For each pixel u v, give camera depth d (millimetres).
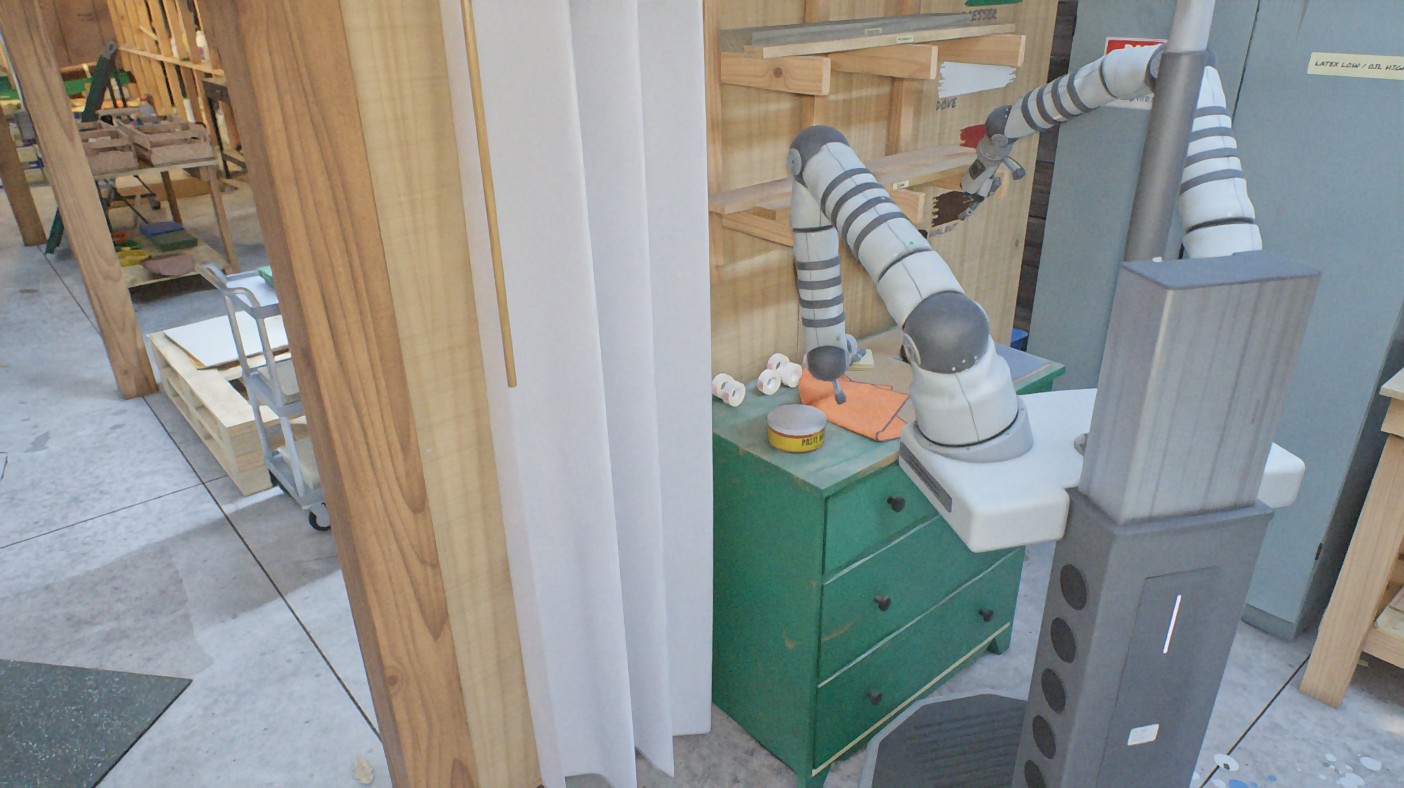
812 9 1856
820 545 1752
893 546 1922
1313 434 2288
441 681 1800
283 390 2930
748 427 1888
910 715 1958
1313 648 2297
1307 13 2038
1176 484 1183
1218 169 1400
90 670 2502
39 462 3599
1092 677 1285
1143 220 1203
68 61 9103
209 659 2548
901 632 2071
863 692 2046
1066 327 2724
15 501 3335
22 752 2243
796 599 1844
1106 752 1361
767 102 1889
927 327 1287
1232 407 1147
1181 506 1202
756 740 2245
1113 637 1259
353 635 2628
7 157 6247
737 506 1906
